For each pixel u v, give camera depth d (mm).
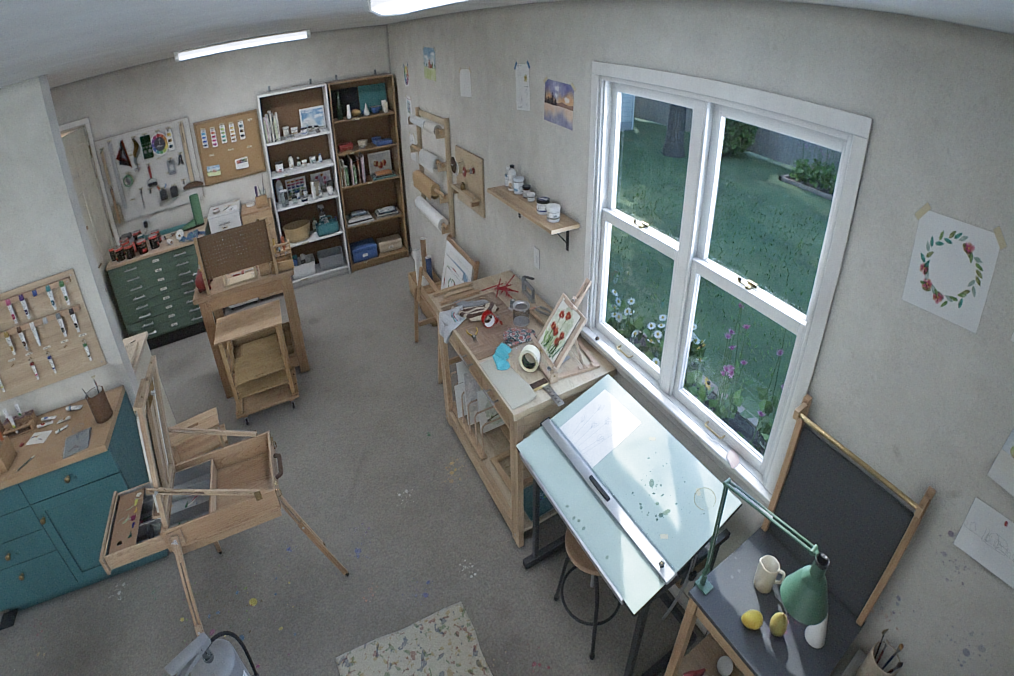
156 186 4461
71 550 2141
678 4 1664
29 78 1679
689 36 1660
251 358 3697
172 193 4535
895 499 1260
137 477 2406
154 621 2220
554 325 2572
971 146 920
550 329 2588
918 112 1022
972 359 1014
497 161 3362
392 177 5655
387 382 4059
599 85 2199
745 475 1841
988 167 893
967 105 905
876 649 1340
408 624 2380
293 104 5000
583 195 2524
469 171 3700
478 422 3475
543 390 2425
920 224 1085
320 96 5131
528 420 2407
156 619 2231
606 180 2416
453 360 4030
